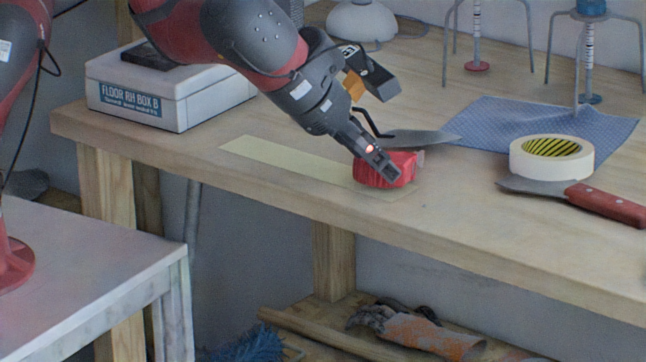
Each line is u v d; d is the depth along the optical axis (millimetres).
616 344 3109
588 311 3125
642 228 2394
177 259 2613
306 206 2540
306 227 3493
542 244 2370
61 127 2823
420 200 2501
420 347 3208
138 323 3001
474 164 2603
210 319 3756
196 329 3794
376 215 2463
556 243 2372
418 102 2817
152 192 3700
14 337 2393
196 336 3802
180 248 2615
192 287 3417
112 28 3662
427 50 3019
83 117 2802
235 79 2804
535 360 2880
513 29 3035
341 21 3055
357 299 3403
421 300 3364
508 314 3241
